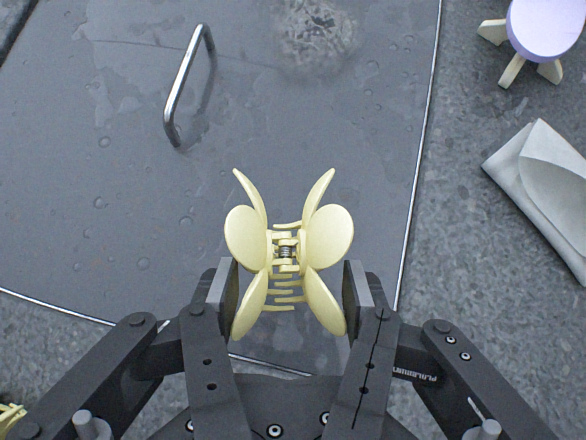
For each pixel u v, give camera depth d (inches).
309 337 11.64
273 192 12.89
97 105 13.72
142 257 12.25
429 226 12.30
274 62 14.27
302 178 13.04
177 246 12.36
